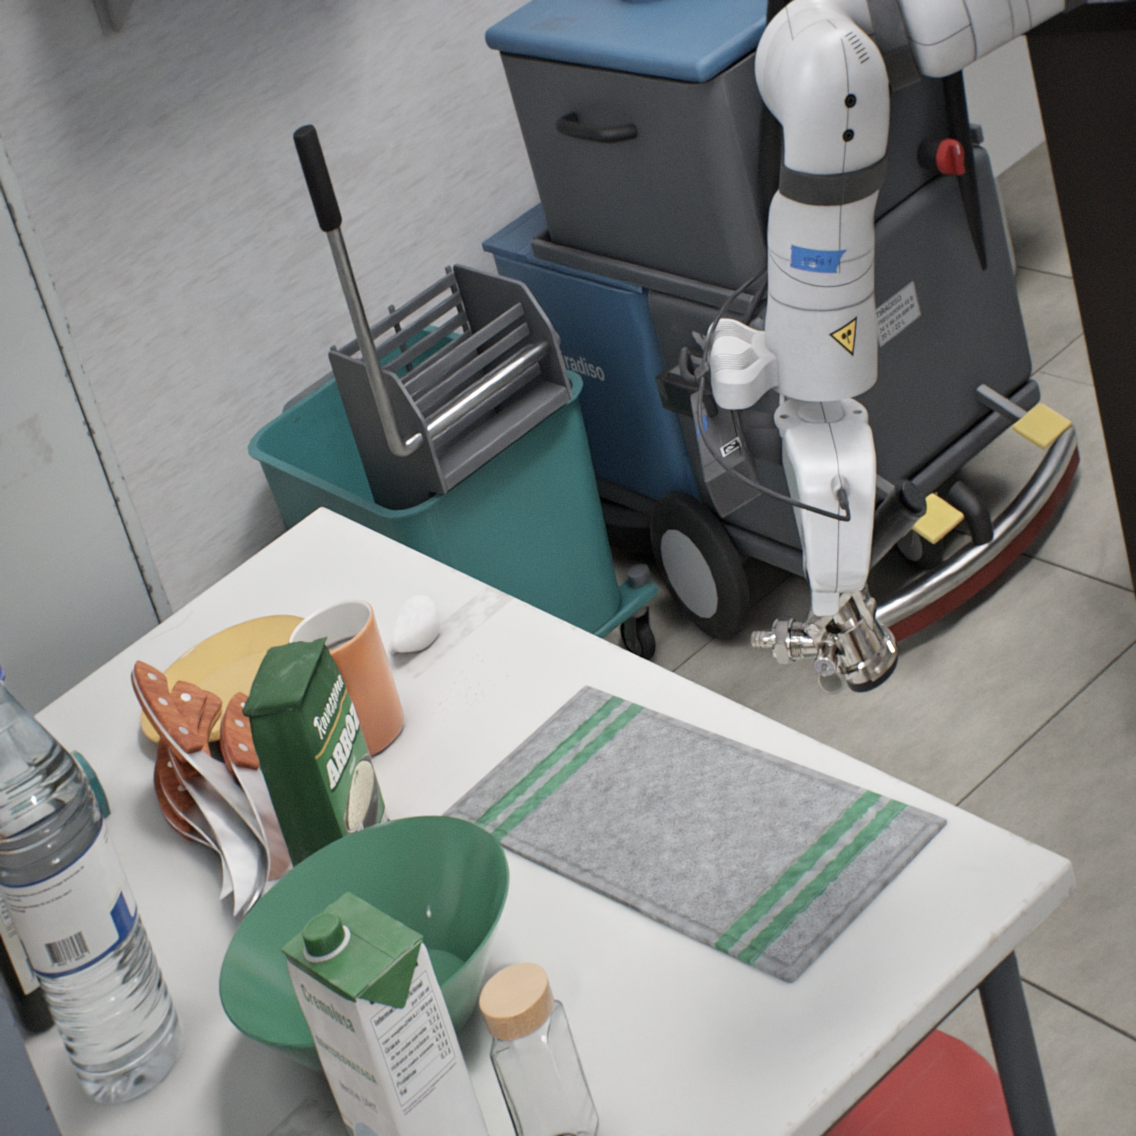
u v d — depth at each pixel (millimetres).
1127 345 2854
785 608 3696
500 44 3568
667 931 1855
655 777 2010
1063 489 3622
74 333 3645
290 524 3721
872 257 1623
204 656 2417
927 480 3536
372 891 1943
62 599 2546
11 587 2511
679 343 3484
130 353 3703
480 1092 1782
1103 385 2902
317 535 2570
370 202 3897
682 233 3394
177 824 2187
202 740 2223
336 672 2028
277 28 3752
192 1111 1879
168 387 3748
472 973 1789
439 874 1925
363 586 2448
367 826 2036
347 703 2035
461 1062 1628
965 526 3705
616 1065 1755
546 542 3508
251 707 1971
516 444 3440
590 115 3457
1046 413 3487
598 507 3563
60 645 2554
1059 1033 2798
